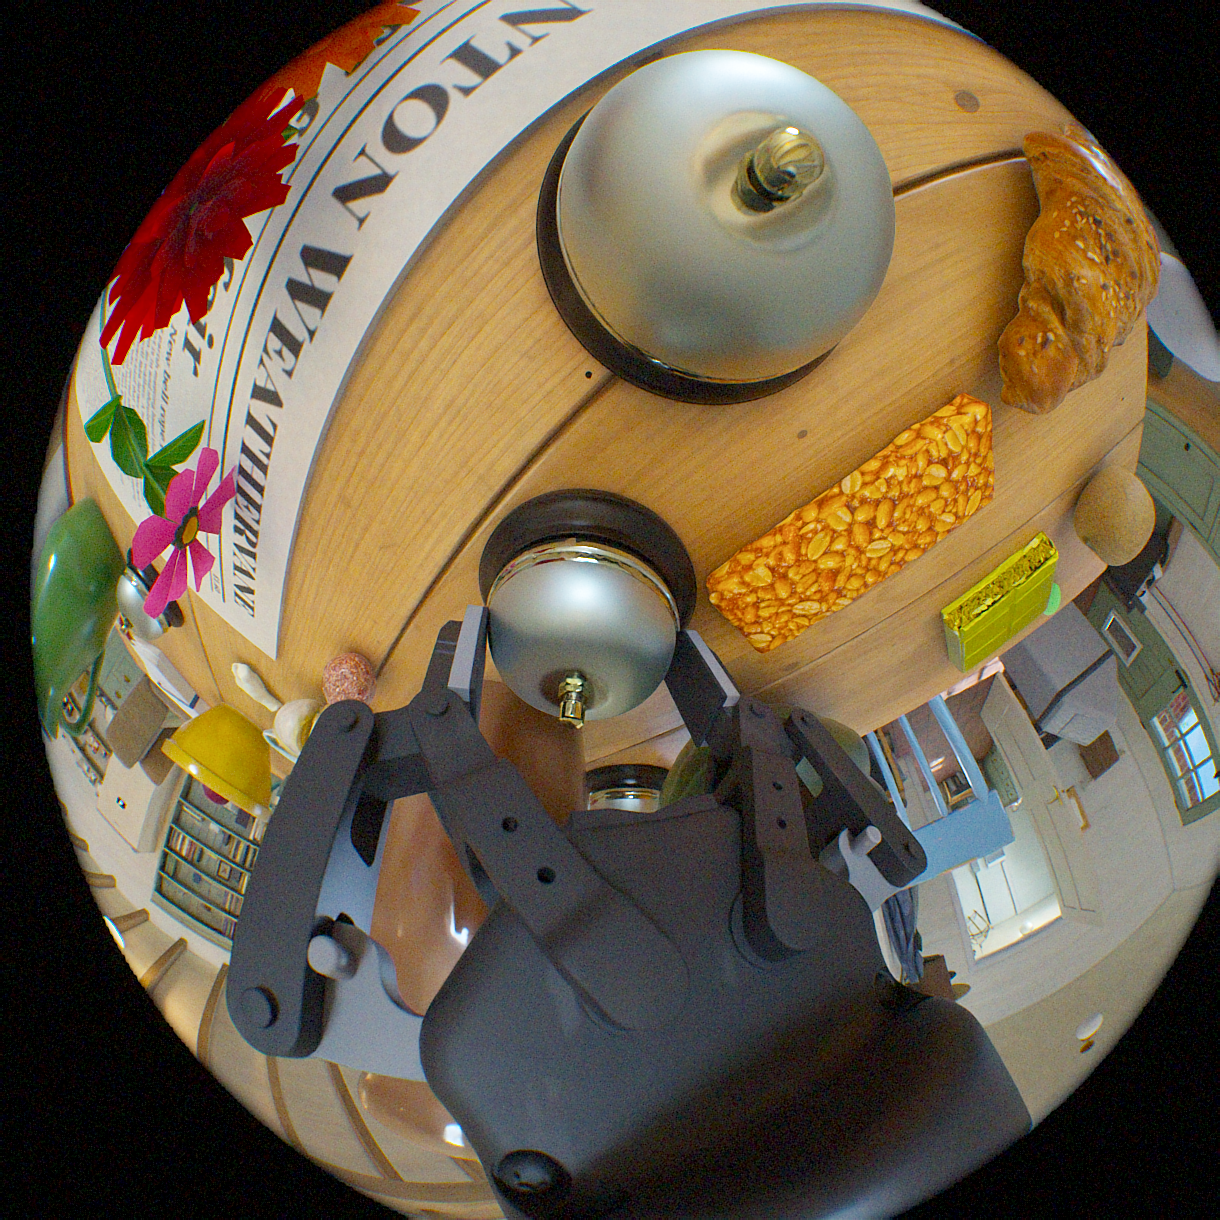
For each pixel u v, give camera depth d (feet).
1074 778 4.323
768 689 0.589
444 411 0.264
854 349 0.238
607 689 0.324
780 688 0.590
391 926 0.225
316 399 0.213
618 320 0.165
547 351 0.242
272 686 0.583
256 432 0.211
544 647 0.288
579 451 0.306
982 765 12.917
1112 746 3.578
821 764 0.270
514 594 0.294
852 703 0.660
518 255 0.186
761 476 0.329
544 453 0.310
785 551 0.336
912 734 1.382
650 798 0.758
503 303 0.210
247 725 0.739
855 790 0.243
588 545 0.306
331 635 0.456
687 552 0.381
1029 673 3.129
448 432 0.278
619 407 0.280
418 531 0.346
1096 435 0.230
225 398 0.170
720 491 0.340
